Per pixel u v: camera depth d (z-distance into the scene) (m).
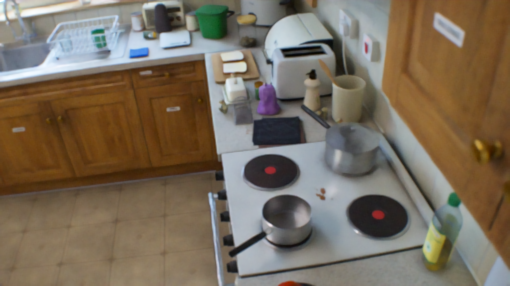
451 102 0.583
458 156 0.575
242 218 1.313
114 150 2.653
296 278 1.129
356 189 1.390
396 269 1.129
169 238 2.473
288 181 1.428
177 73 2.417
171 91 2.473
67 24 2.719
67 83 2.350
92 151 2.633
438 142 0.628
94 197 2.784
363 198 1.343
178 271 2.278
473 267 1.092
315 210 1.325
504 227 0.483
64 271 2.291
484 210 0.523
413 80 0.694
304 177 1.452
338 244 1.210
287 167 1.486
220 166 2.924
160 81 2.426
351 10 1.802
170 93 2.480
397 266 1.137
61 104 2.412
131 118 2.537
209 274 2.255
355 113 1.668
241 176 1.472
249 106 1.763
